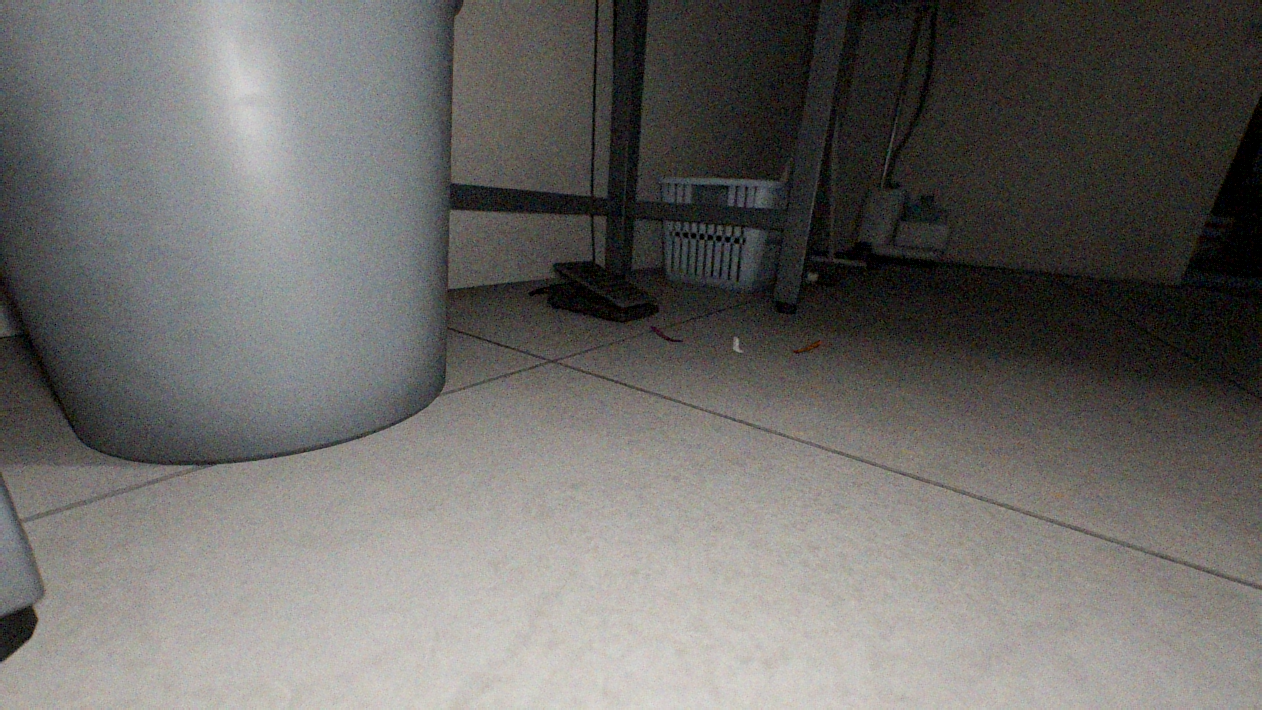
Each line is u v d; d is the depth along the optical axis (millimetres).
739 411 374
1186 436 390
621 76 832
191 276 217
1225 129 1657
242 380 241
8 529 137
